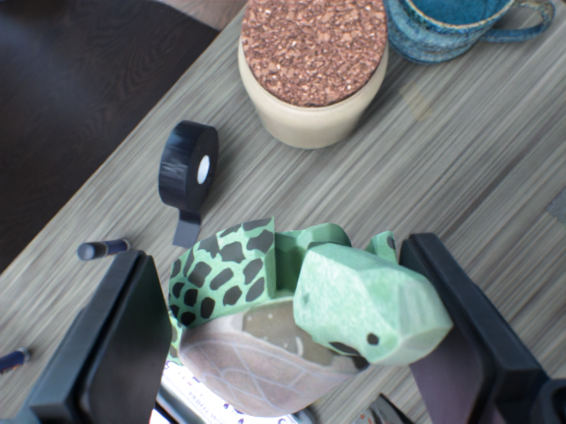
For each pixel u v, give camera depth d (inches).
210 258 3.45
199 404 14.55
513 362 2.18
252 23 10.27
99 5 53.66
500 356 2.22
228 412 14.48
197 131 12.33
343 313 2.41
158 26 53.07
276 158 15.00
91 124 53.18
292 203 14.91
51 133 53.47
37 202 53.27
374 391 14.49
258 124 15.09
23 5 54.31
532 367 2.15
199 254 3.55
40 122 53.62
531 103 14.50
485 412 2.39
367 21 10.09
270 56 10.21
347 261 2.56
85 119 53.25
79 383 2.22
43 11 54.11
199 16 52.77
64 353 2.36
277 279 3.05
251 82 11.22
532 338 14.22
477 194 14.51
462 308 2.60
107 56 53.36
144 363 3.09
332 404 14.57
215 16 52.64
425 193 14.62
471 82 14.66
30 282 15.43
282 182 14.96
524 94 14.53
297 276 3.16
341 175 14.83
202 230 15.08
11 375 15.34
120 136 52.88
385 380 14.48
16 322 15.40
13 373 15.34
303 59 10.16
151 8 53.21
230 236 3.43
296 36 10.19
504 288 14.34
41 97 53.73
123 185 15.33
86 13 53.74
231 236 3.43
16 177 53.56
